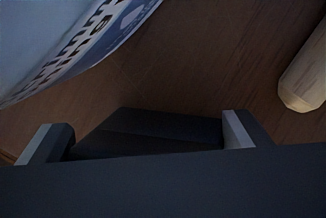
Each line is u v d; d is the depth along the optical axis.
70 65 0.124
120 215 0.074
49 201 0.078
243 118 0.144
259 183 0.079
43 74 0.106
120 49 0.179
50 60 0.100
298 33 0.169
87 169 0.087
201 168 0.085
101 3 0.097
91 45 0.123
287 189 0.077
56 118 0.188
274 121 0.176
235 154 0.089
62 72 0.124
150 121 0.165
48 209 0.076
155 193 0.079
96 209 0.076
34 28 0.080
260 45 0.172
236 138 0.129
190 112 0.180
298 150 0.088
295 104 0.160
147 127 0.157
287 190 0.077
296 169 0.082
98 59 0.157
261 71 0.174
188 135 0.153
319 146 0.089
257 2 0.169
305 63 0.157
